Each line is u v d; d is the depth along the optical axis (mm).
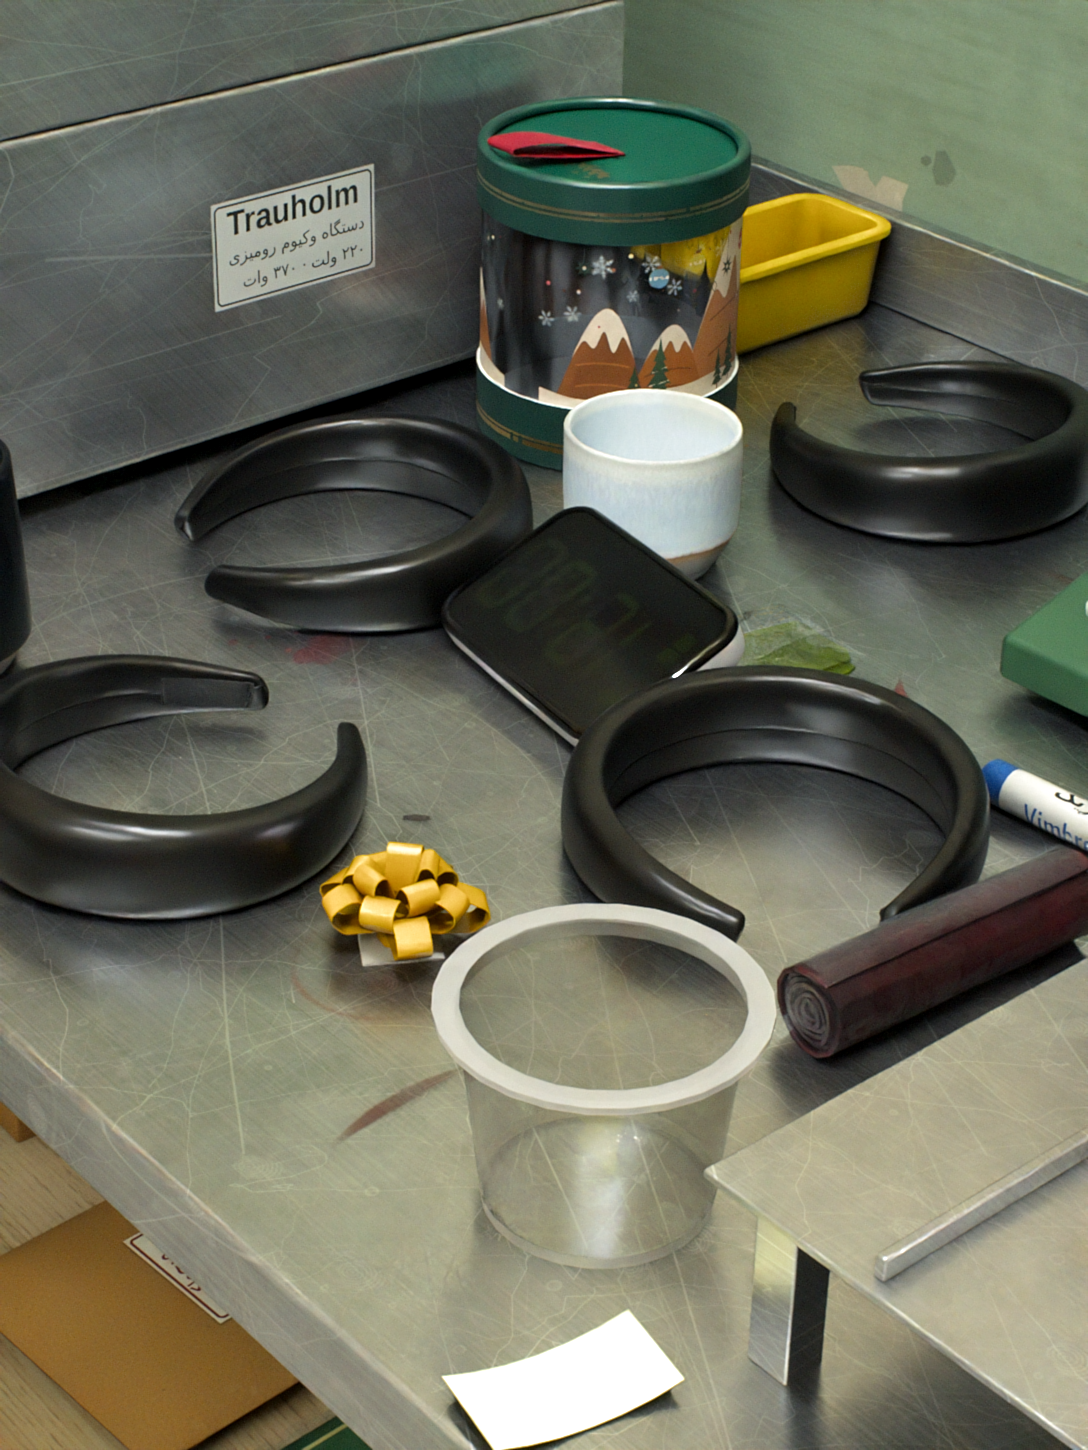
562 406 1292
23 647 1157
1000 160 1410
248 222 1264
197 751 1089
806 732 1075
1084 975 858
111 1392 1257
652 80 1591
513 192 1254
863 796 1069
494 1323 818
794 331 1442
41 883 985
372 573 1154
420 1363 804
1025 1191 767
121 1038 932
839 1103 802
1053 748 1102
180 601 1193
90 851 972
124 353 1249
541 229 1252
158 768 1078
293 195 1274
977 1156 783
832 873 1024
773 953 980
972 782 1018
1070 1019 839
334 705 1121
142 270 1237
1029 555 1244
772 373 1411
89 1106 902
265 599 1165
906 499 1236
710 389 1308
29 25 1151
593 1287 832
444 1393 794
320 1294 828
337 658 1154
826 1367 805
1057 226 1395
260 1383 1263
